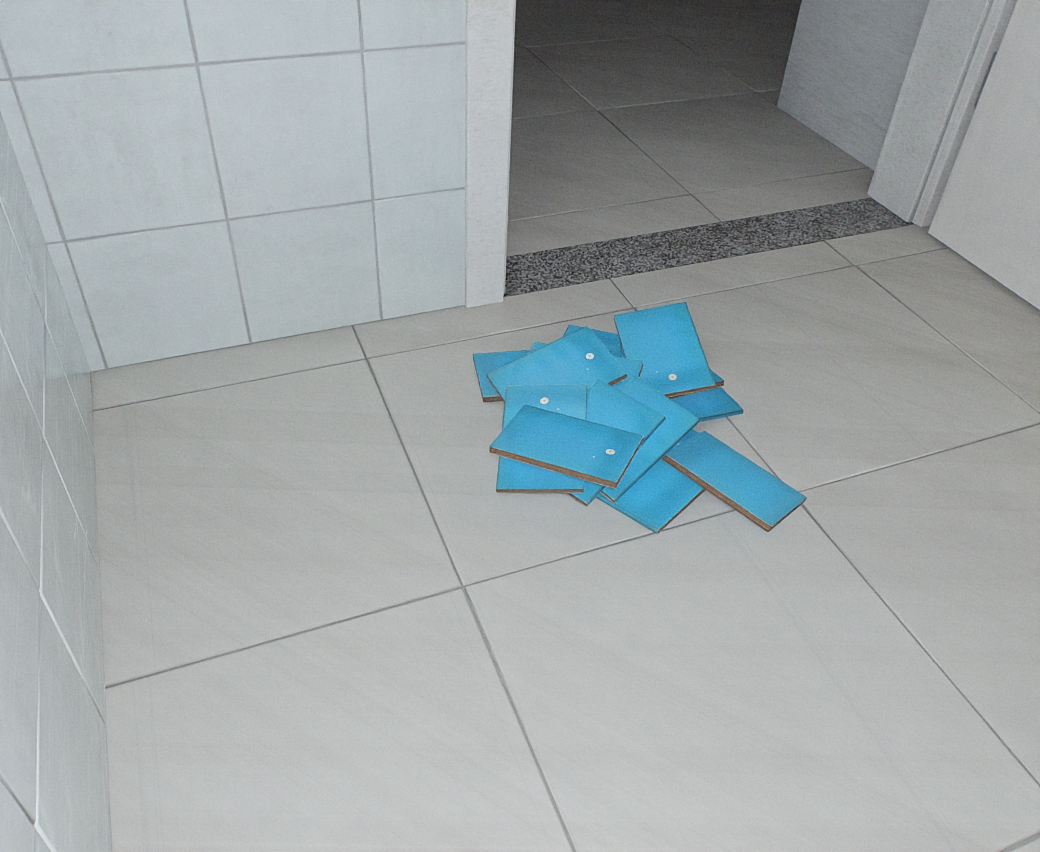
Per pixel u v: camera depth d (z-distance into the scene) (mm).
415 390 1255
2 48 969
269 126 1128
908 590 1021
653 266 1546
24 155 1042
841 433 1228
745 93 2211
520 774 831
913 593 1018
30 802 571
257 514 1062
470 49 1155
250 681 891
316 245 1258
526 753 847
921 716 898
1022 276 1502
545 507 1094
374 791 811
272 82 1096
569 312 1424
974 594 1021
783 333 1408
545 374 1189
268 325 1309
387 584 991
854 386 1312
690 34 2542
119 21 993
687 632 962
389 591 984
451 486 1113
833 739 873
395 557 1022
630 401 1134
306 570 1001
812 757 857
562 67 2285
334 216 1240
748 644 954
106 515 1049
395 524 1060
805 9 1985
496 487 1067
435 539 1045
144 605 954
